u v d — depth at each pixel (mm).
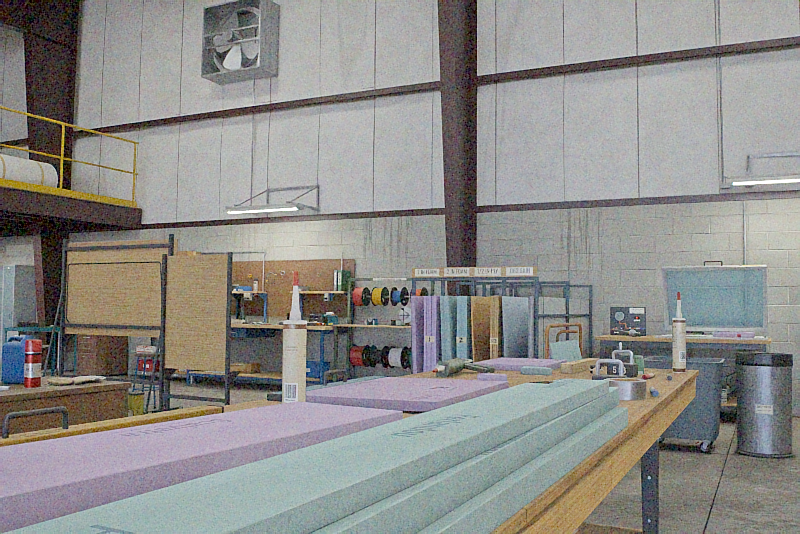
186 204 12280
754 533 3835
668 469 5418
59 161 13165
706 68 8869
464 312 7212
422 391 1954
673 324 2986
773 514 4196
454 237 9384
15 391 2924
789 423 5876
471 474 815
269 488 587
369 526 605
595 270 9159
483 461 850
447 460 784
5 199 10197
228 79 11798
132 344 12416
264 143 11641
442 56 9320
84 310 8759
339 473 645
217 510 521
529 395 1250
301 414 1269
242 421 1182
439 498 735
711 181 8775
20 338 3219
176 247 8183
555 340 7693
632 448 1684
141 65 12879
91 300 8716
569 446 1137
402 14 10670
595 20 9467
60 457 876
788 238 8233
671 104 9011
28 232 13570
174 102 12518
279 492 575
